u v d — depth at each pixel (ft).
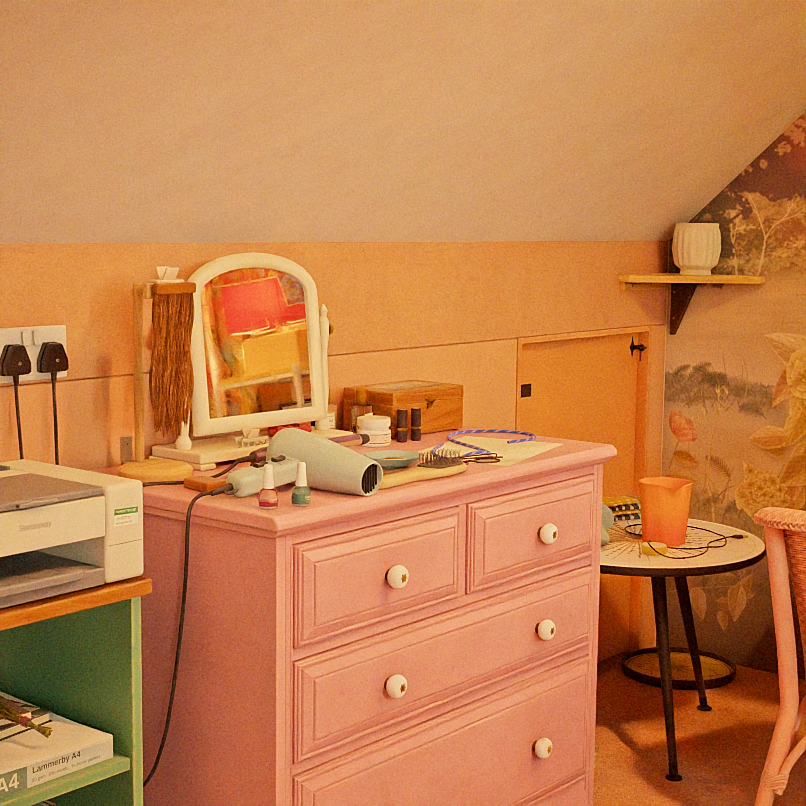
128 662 6.944
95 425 8.217
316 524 7.140
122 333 8.310
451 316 10.709
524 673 8.798
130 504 6.810
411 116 8.777
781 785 8.922
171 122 7.515
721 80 10.758
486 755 8.456
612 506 11.758
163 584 7.554
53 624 7.301
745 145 12.140
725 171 12.407
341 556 7.307
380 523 7.634
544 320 11.672
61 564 6.790
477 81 8.844
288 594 7.090
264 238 9.090
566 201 11.132
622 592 13.241
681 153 11.543
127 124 7.329
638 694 12.232
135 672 6.948
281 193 8.730
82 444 8.157
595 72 9.572
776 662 12.832
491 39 8.513
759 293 12.618
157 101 7.299
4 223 7.486
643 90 10.193
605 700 12.068
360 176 9.071
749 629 12.971
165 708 7.634
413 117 8.800
